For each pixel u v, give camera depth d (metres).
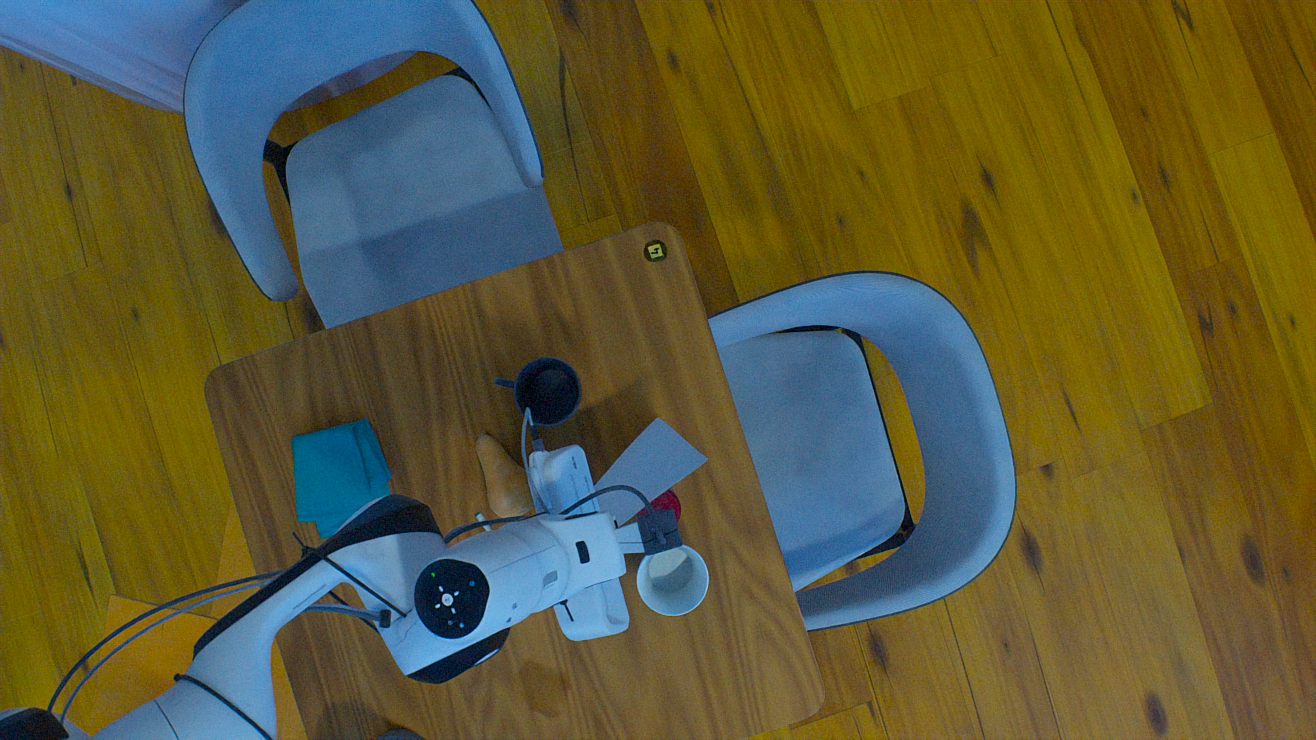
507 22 2.323
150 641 1.544
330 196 1.833
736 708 1.494
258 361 1.529
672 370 1.525
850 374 1.809
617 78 2.313
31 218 2.301
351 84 2.273
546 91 2.312
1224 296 2.275
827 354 1.811
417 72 2.316
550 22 2.322
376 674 1.499
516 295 1.533
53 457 2.266
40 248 2.296
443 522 1.513
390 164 1.836
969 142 2.300
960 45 2.314
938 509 1.616
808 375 1.809
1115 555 2.240
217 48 1.524
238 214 1.596
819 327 1.864
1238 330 2.270
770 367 1.810
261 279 1.605
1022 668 2.226
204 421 2.269
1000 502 1.471
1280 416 2.257
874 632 2.233
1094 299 2.276
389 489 1.516
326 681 1.499
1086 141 2.299
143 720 0.880
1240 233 2.284
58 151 2.311
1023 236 2.286
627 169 2.300
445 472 1.518
